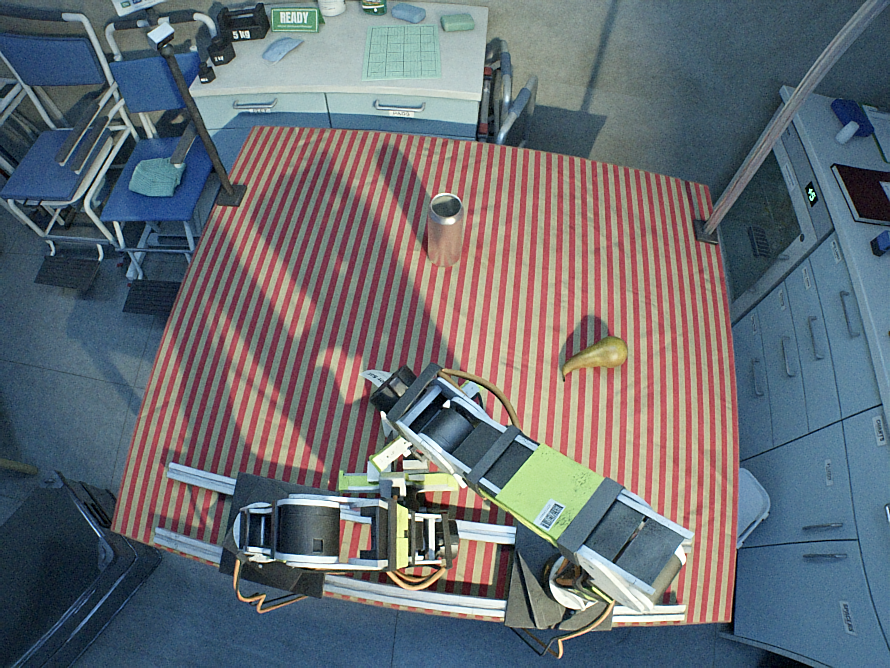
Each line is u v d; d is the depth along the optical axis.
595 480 0.414
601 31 1.473
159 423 0.880
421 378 0.551
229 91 1.275
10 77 1.746
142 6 1.282
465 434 0.515
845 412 1.084
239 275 1.015
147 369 1.856
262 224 1.069
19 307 1.962
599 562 0.361
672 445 0.883
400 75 1.270
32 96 1.660
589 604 0.663
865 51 1.304
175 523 0.803
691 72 1.543
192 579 1.533
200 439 0.871
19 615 1.143
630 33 1.454
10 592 1.166
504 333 0.972
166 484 0.832
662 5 1.322
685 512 0.830
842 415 1.095
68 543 1.238
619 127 1.873
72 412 1.763
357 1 1.458
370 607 1.532
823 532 1.084
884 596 0.882
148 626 1.442
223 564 0.747
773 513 1.343
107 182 1.912
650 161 2.017
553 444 0.885
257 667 1.416
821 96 1.376
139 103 1.573
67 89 1.800
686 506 0.835
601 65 1.609
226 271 1.019
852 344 1.086
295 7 1.317
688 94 1.640
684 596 0.764
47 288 2.007
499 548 0.809
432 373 0.549
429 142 1.175
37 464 1.660
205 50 1.656
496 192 1.113
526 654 1.468
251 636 1.463
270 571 0.735
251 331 0.963
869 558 0.925
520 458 0.465
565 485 0.422
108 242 1.842
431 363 0.558
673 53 1.488
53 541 1.236
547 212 1.094
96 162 1.682
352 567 0.427
